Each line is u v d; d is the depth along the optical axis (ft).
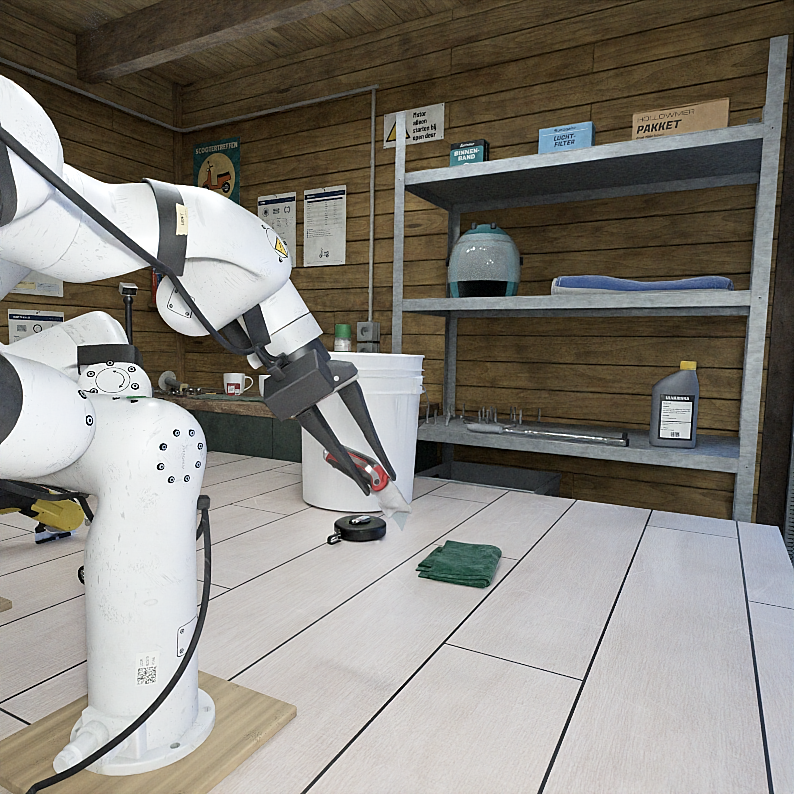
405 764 1.778
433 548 3.687
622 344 6.480
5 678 2.189
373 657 2.385
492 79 6.972
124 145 8.658
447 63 7.230
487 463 7.365
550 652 2.450
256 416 6.819
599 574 3.311
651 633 2.631
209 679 2.137
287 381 1.979
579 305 5.250
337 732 1.919
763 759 1.829
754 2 5.673
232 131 8.982
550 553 3.636
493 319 7.178
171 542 1.702
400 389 4.417
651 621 2.748
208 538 1.766
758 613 2.853
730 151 5.132
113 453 1.598
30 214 1.345
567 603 2.925
